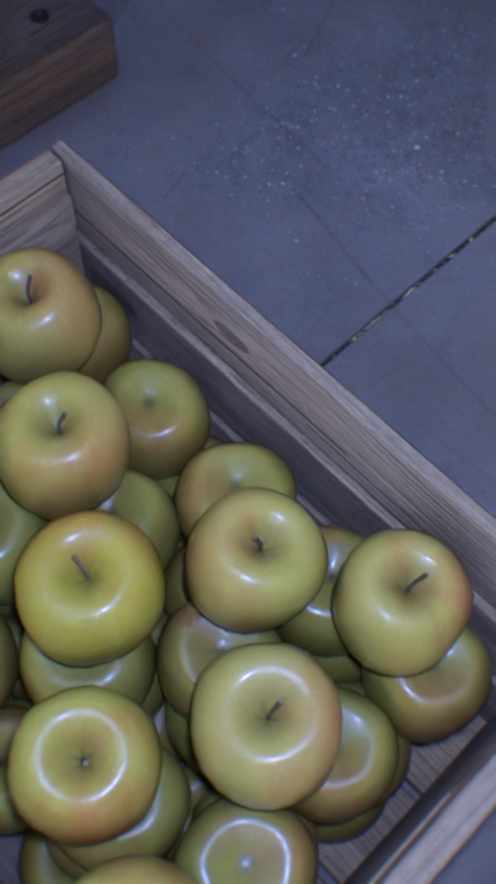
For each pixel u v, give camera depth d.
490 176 0.925
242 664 0.466
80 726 0.452
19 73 0.866
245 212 0.893
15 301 0.565
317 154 0.929
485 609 0.566
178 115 0.944
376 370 0.822
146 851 0.500
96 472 0.520
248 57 0.984
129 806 0.446
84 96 0.946
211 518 0.500
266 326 0.552
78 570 0.495
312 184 0.912
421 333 0.841
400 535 0.502
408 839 0.490
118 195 0.590
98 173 0.597
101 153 0.918
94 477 0.521
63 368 0.580
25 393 0.530
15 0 0.907
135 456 0.610
